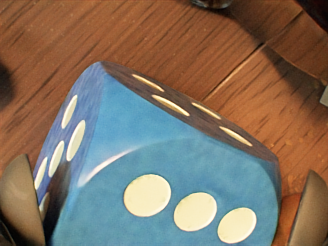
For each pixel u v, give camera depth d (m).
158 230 0.142
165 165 0.134
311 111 0.254
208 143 0.135
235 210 0.150
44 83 0.202
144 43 0.209
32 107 0.204
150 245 0.144
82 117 0.155
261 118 0.245
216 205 0.146
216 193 0.144
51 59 0.199
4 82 0.196
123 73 0.174
